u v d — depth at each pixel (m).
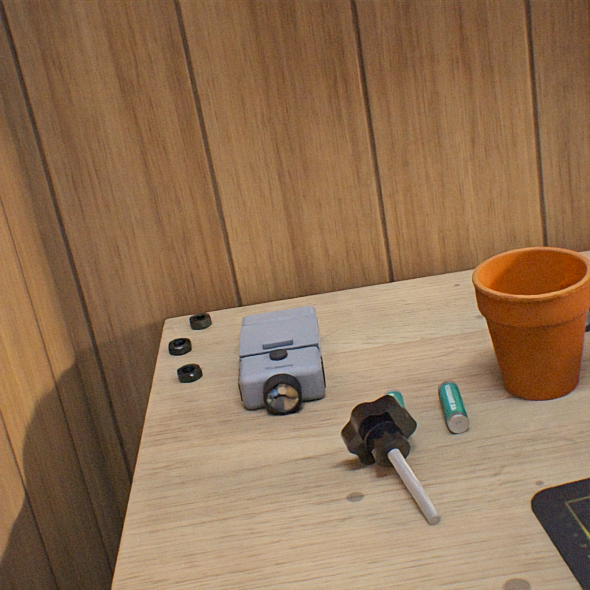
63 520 0.879
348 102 0.904
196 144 0.917
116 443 1.040
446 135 0.918
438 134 0.917
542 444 0.701
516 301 0.705
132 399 1.020
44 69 0.889
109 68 0.889
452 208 0.945
